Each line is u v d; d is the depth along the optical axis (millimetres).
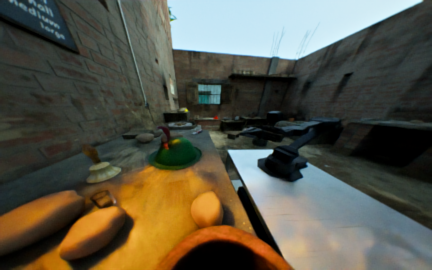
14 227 146
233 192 267
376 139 1596
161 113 1645
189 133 839
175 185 288
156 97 1469
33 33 365
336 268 202
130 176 322
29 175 321
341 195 372
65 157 439
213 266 128
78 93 499
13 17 318
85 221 163
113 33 728
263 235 450
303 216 298
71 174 328
